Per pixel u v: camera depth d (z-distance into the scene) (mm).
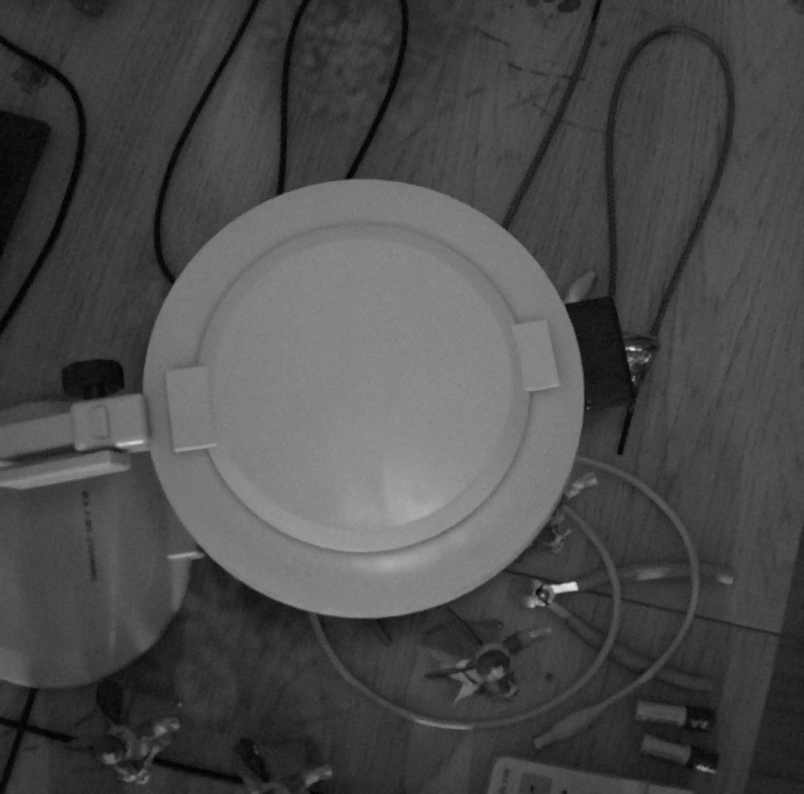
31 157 810
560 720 702
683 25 892
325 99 854
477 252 436
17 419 734
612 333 438
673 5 897
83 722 691
